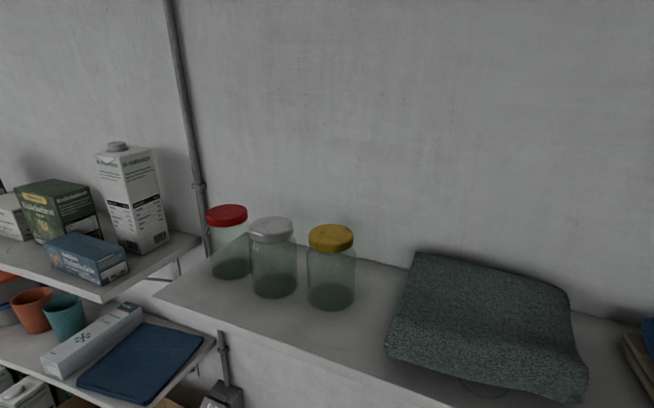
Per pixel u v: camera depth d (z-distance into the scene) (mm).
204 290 595
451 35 490
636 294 511
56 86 877
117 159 692
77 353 883
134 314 1006
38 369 902
